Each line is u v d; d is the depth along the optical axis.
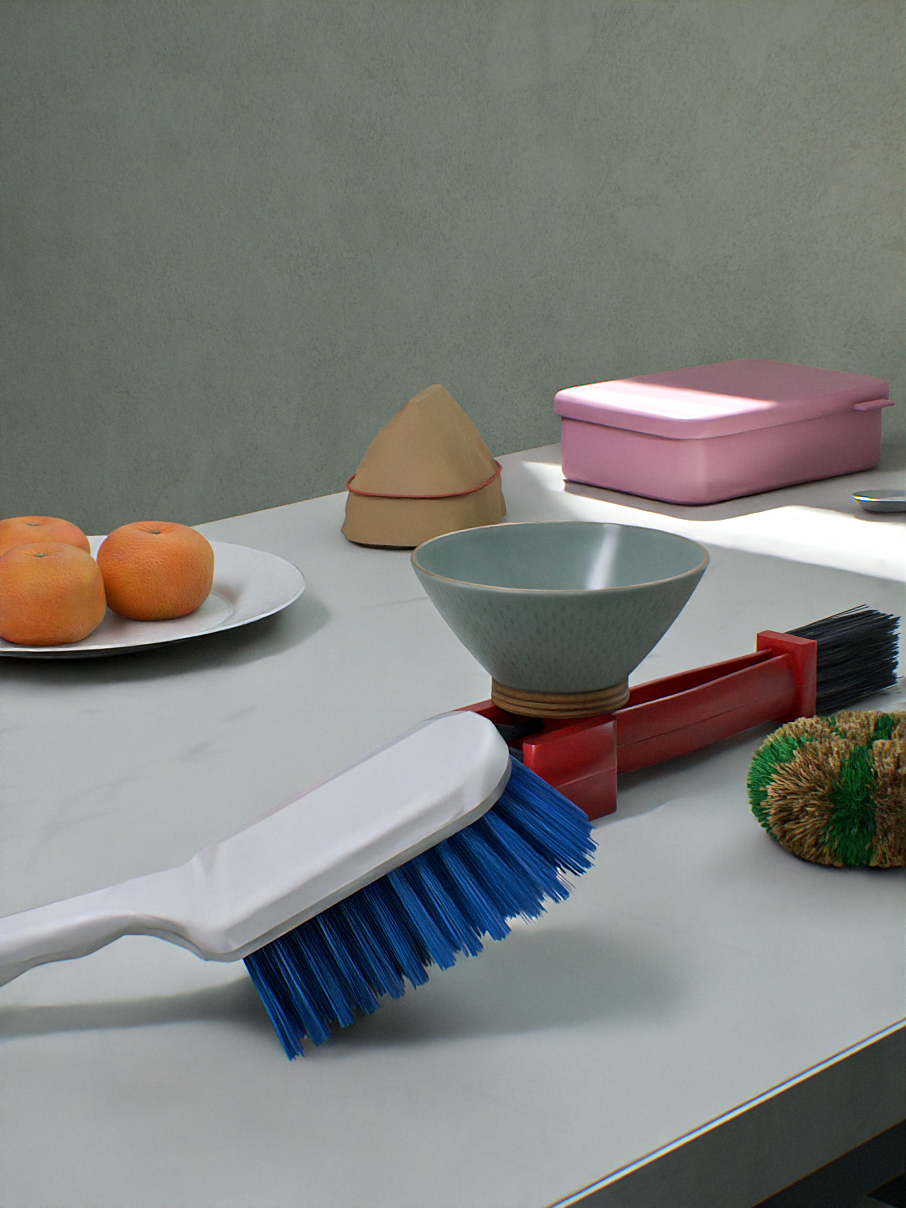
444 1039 0.864
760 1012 0.881
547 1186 0.763
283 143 2.209
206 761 1.153
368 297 2.173
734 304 1.904
